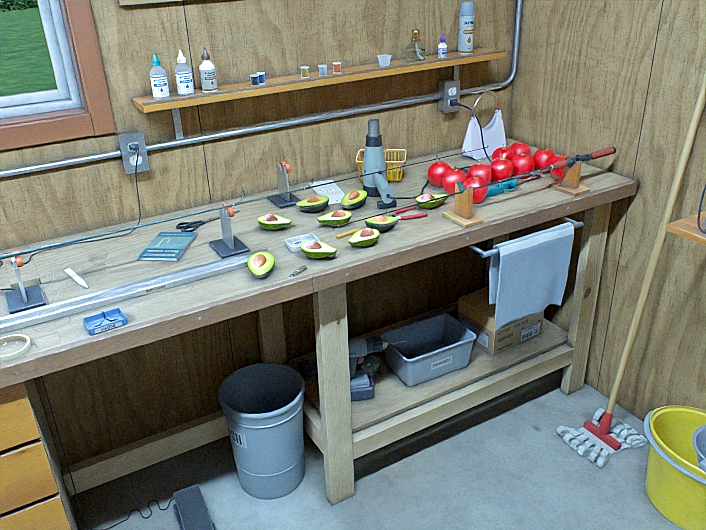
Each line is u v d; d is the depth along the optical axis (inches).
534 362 95.82
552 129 97.82
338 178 91.23
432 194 81.02
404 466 90.56
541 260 78.59
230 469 91.18
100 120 73.48
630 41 82.72
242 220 79.07
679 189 82.02
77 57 70.08
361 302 103.98
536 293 80.27
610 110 87.98
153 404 91.84
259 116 83.39
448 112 95.94
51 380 82.91
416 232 74.26
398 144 95.89
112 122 74.21
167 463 92.63
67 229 76.77
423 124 96.78
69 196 75.47
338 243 72.37
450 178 82.64
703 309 83.39
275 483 84.71
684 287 84.99
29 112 72.23
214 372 94.95
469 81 98.01
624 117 86.35
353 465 91.06
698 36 74.97
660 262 87.22
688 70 77.04
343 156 91.95
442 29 92.14
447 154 99.11
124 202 78.93
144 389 90.19
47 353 55.05
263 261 65.51
